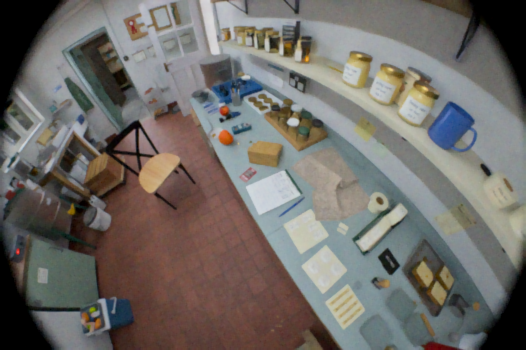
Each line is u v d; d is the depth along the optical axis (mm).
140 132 2510
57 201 930
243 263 1287
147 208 1608
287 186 669
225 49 1442
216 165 1923
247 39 691
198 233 1447
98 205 1486
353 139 708
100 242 1337
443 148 251
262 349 876
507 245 114
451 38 179
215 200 1650
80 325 571
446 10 145
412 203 530
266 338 928
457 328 249
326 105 754
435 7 163
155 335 881
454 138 216
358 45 433
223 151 811
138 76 2098
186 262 1285
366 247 464
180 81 2134
